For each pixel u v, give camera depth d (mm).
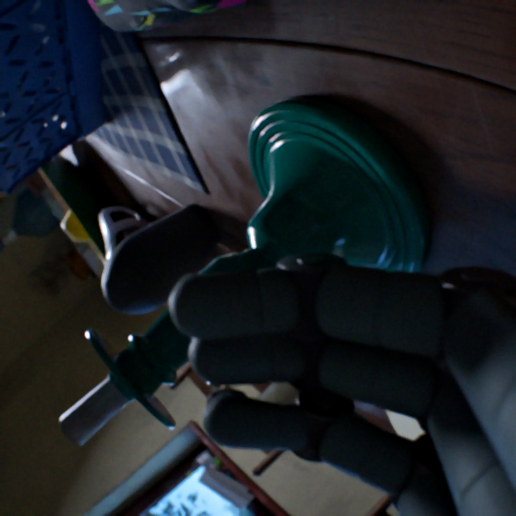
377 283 69
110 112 347
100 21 229
